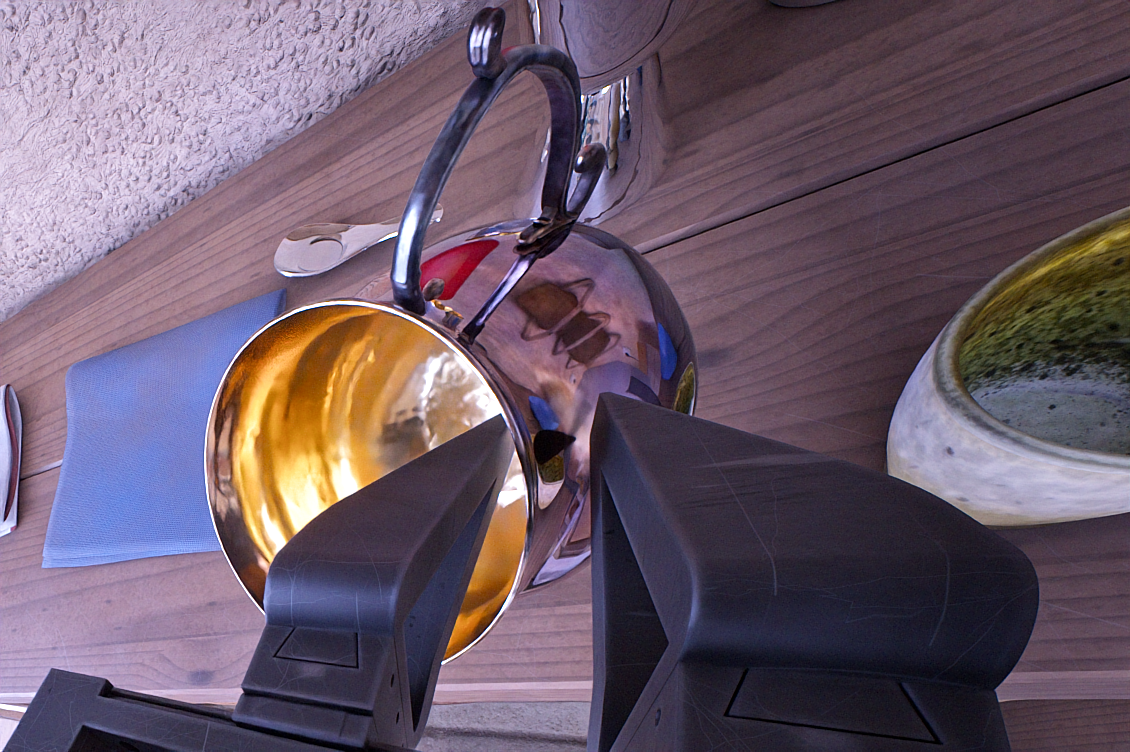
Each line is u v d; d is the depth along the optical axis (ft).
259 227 1.271
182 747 0.252
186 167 1.438
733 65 0.791
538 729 2.906
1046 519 0.503
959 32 0.662
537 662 0.778
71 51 1.219
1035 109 0.620
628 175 0.800
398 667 0.249
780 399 0.687
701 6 0.831
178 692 1.136
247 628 1.066
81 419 1.471
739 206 0.752
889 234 0.661
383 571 0.223
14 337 1.814
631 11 0.621
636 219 0.822
